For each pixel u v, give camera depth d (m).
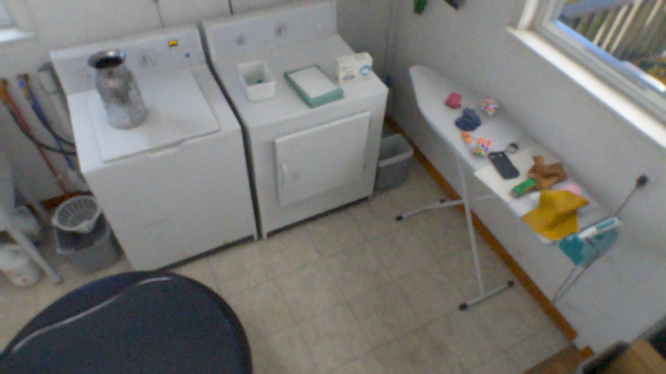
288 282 2.639
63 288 2.558
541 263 2.495
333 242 2.831
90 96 2.190
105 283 2.125
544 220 1.838
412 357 2.380
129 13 2.317
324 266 2.718
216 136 2.089
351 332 2.457
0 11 2.124
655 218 1.806
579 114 1.975
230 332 2.007
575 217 1.875
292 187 2.508
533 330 2.501
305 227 2.898
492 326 2.508
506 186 1.972
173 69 2.394
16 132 2.475
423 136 3.174
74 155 2.597
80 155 1.967
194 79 2.306
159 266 2.542
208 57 2.526
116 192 2.054
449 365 2.360
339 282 2.652
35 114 2.455
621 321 2.121
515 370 2.354
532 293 2.621
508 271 2.741
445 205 2.757
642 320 2.012
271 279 2.648
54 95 2.349
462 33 2.483
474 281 2.688
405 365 2.352
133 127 2.059
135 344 1.966
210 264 2.697
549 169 2.043
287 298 2.573
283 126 2.208
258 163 2.305
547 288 2.515
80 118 2.121
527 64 2.146
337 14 2.881
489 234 2.820
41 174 2.719
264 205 2.554
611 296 2.129
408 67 3.068
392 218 2.970
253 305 2.538
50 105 2.459
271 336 2.426
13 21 2.173
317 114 2.254
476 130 2.196
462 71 2.584
